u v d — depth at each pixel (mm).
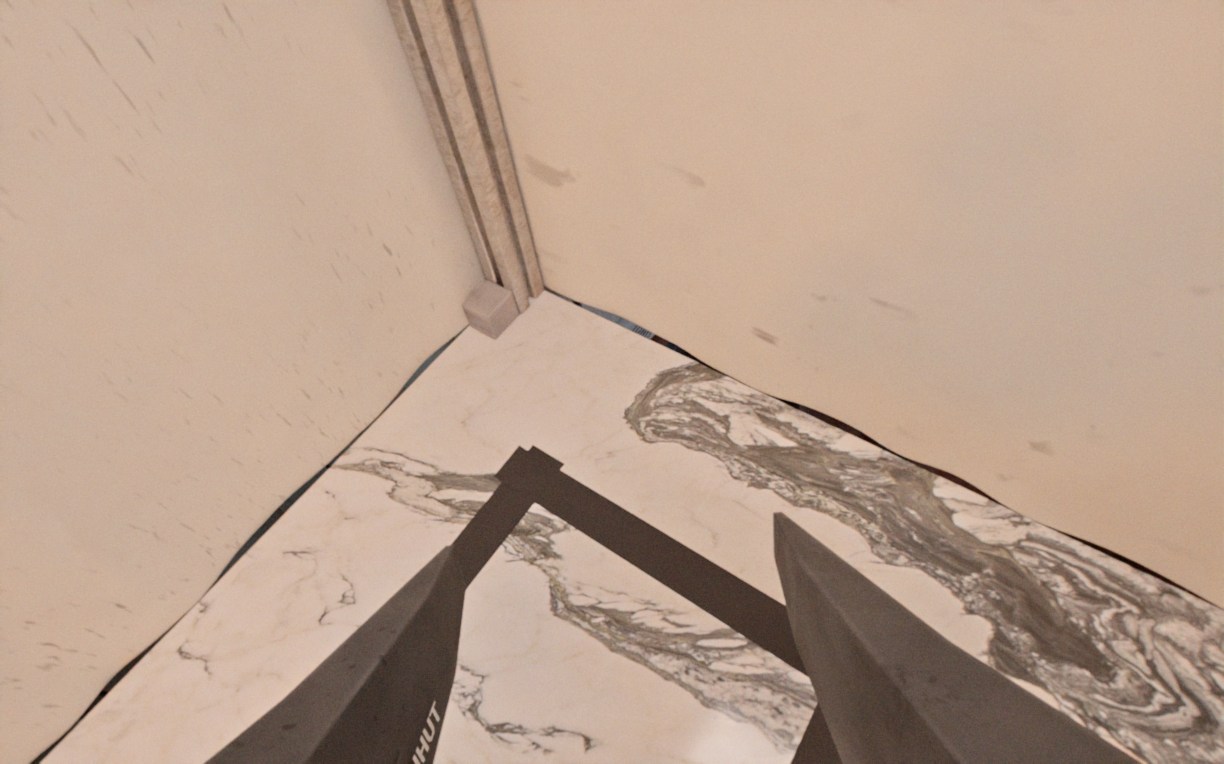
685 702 435
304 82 407
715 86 375
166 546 468
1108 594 448
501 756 428
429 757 97
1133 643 429
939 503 497
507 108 498
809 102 343
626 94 423
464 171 528
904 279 400
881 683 73
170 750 450
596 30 399
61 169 321
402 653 91
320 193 451
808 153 366
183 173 367
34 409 359
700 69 374
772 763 410
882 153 344
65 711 458
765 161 390
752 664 445
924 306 405
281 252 441
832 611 84
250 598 508
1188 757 391
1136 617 438
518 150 529
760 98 361
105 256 355
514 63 456
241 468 502
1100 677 420
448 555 110
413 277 563
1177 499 396
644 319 615
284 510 728
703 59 368
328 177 451
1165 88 253
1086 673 422
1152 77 253
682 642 458
